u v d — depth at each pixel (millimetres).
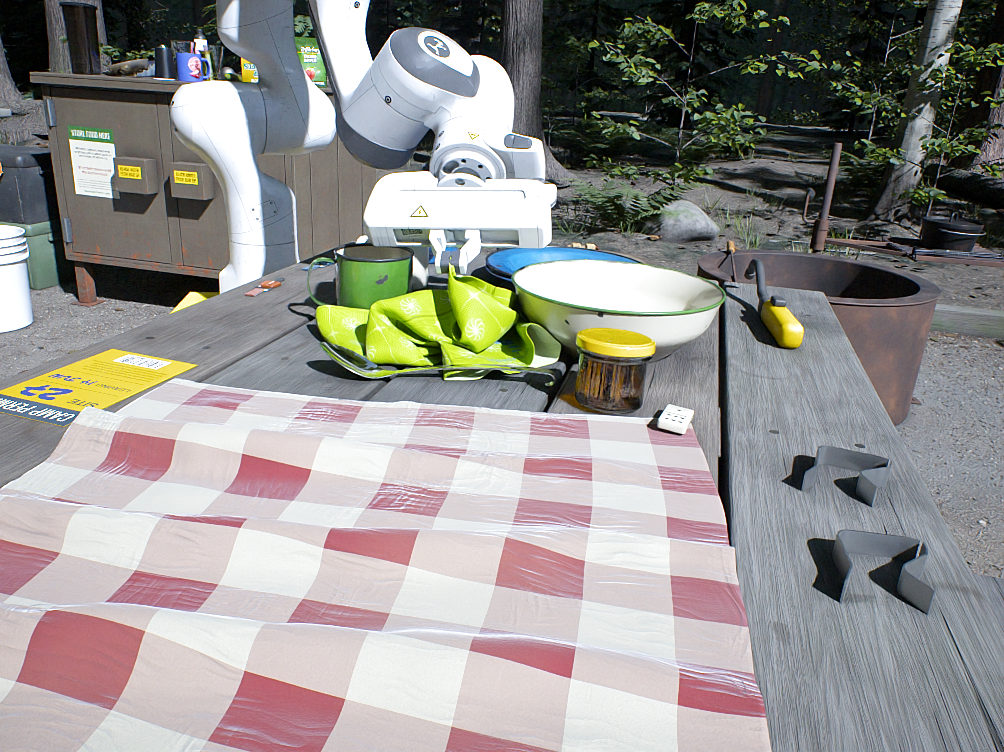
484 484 541
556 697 353
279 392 673
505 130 902
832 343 907
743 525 511
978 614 435
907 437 2537
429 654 360
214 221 3078
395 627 394
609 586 439
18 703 336
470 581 435
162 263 3204
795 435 653
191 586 418
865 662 393
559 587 435
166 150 3028
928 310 2500
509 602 420
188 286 3769
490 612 411
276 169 2939
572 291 923
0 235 3099
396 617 403
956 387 3019
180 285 3777
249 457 536
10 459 540
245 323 855
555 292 912
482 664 359
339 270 845
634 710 349
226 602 407
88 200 3194
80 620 355
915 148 5582
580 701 352
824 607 433
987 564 1849
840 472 592
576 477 558
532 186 833
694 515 517
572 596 428
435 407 662
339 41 956
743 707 350
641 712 348
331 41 954
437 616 406
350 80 951
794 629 414
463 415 651
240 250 1265
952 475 2286
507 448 597
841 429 670
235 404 638
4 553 436
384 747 325
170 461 538
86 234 3251
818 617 425
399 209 828
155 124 3004
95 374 691
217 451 536
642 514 514
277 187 1250
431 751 325
